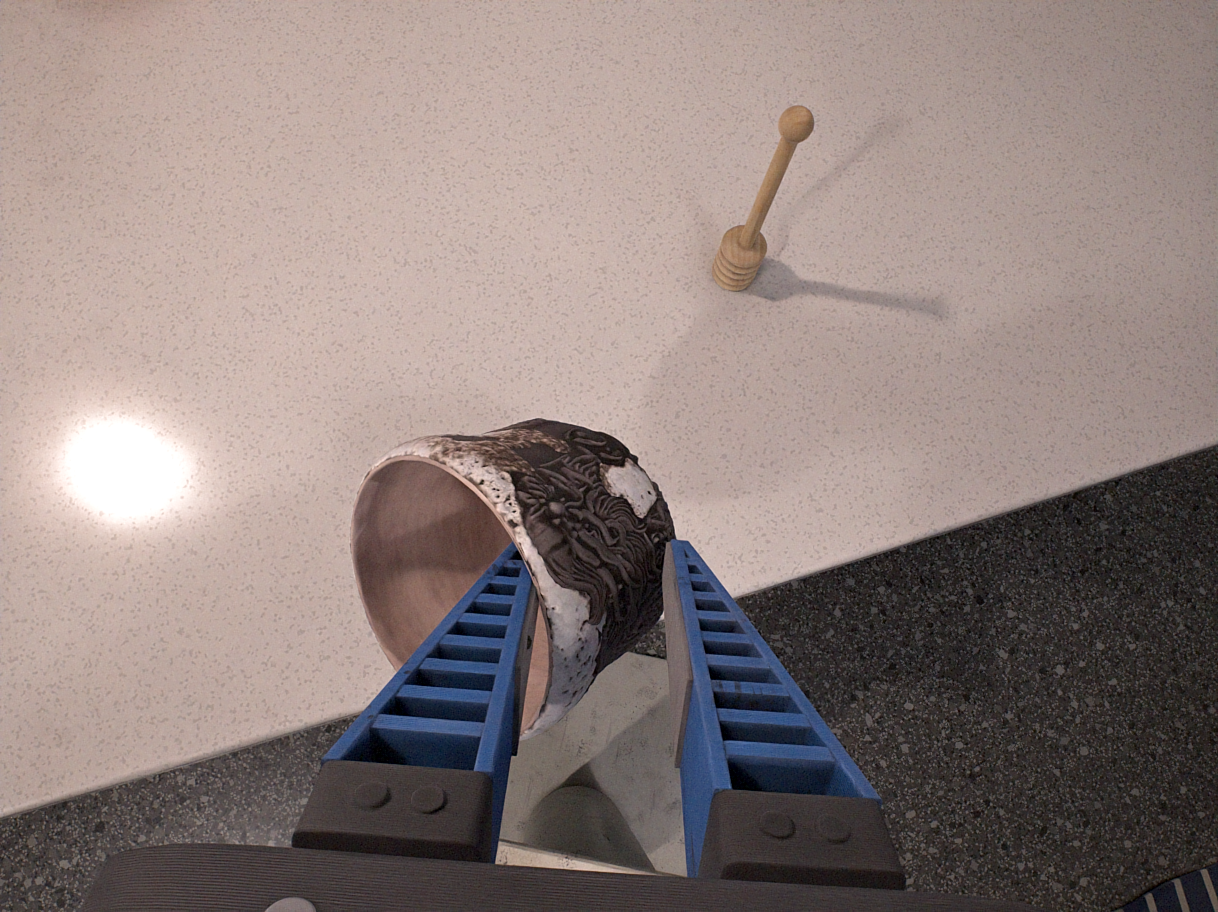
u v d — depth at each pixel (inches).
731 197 15.52
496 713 4.90
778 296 15.04
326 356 14.17
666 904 3.49
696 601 6.56
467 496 9.04
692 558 7.25
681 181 15.54
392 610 8.64
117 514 13.23
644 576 7.65
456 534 9.11
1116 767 48.38
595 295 14.80
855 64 16.54
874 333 14.97
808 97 16.24
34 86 15.20
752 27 16.61
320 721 12.66
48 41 15.48
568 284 14.82
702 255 15.15
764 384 14.57
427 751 4.76
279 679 12.74
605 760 46.21
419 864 3.57
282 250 14.64
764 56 16.43
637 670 47.62
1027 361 15.04
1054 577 51.21
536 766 45.89
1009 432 14.64
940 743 48.11
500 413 14.11
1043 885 46.37
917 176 15.93
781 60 16.44
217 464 13.56
